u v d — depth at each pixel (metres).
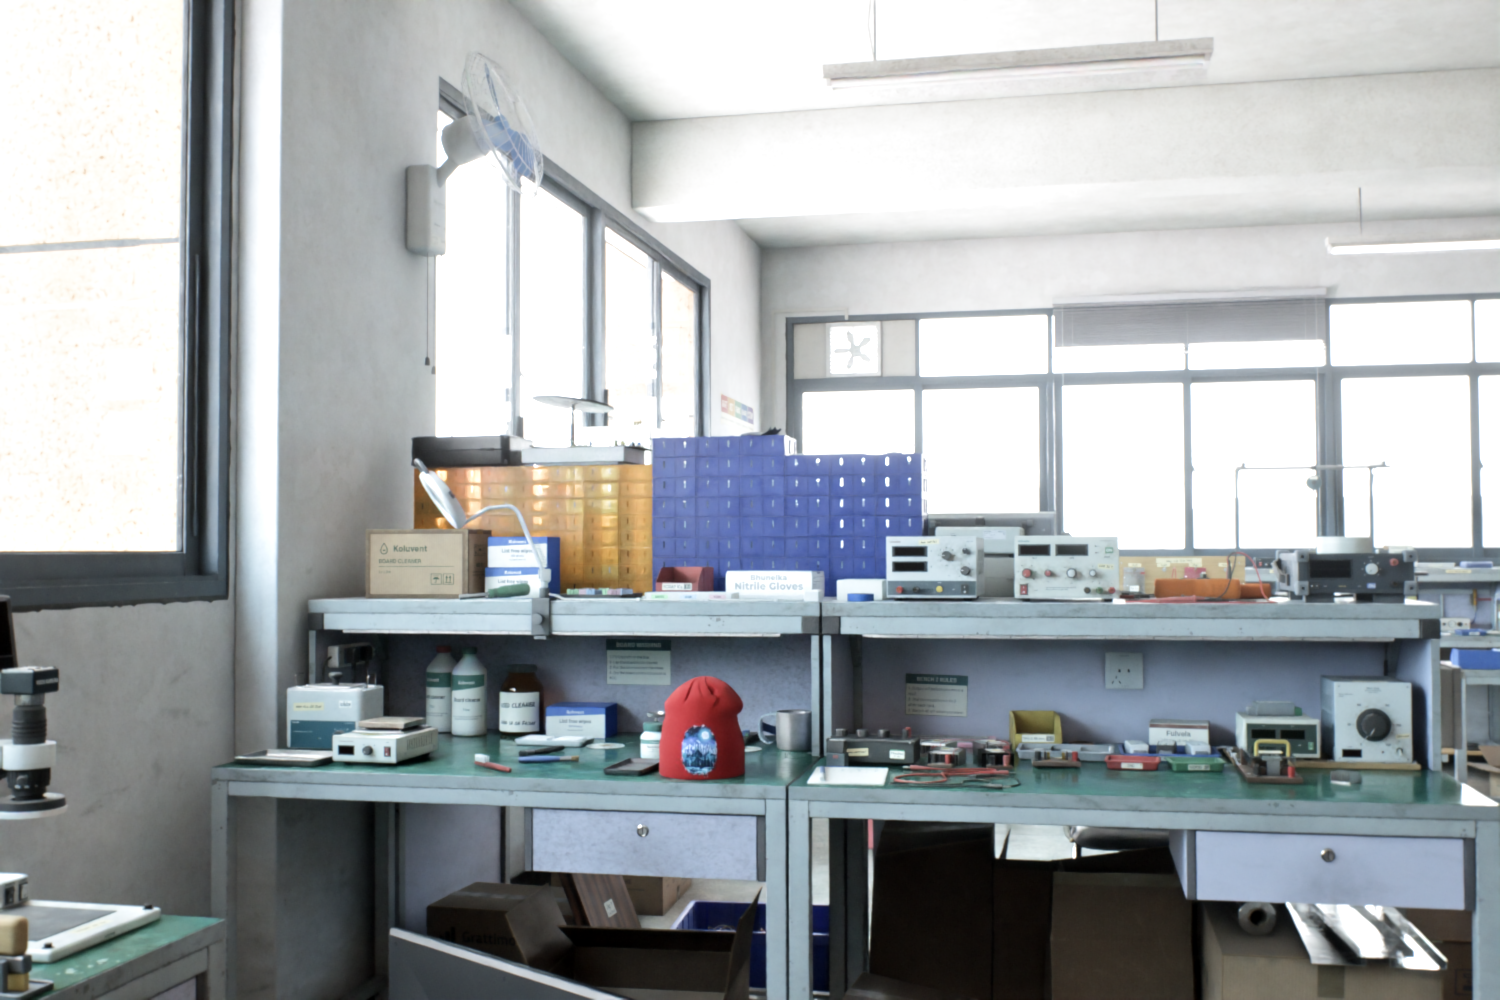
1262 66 6.009
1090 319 9.149
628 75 6.114
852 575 3.734
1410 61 5.940
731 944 3.561
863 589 3.442
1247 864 2.717
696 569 3.744
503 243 5.383
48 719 2.856
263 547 3.495
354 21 3.890
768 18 5.461
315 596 3.662
